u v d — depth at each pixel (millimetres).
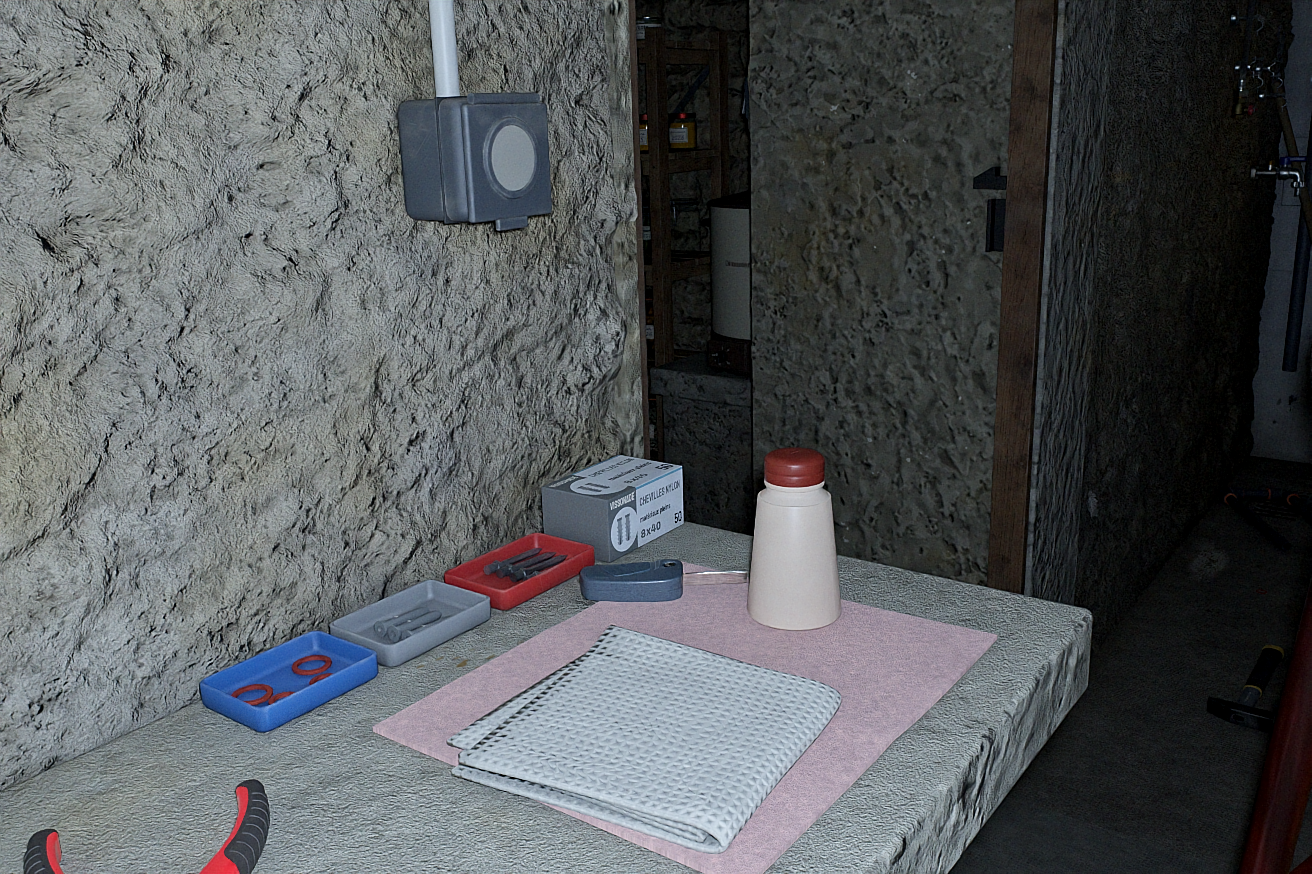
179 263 647
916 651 700
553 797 555
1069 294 1842
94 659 632
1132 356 2368
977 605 770
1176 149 2450
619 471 918
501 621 769
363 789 580
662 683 645
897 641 714
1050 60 1650
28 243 586
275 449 713
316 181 705
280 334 702
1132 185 2214
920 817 547
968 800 599
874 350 1944
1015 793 1941
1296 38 3390
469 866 517
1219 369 3164
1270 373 3637
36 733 606
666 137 2981
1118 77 2056
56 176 590
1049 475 1884
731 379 2806
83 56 587
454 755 601
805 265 1985
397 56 738
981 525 1901
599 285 945
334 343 733
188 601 674
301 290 703
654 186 2995
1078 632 735
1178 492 2967
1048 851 1788
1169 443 2782
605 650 682
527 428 897
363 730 636
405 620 753
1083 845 1799
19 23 564
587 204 920
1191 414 2922
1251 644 2442
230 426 687
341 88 709
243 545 701
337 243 724
